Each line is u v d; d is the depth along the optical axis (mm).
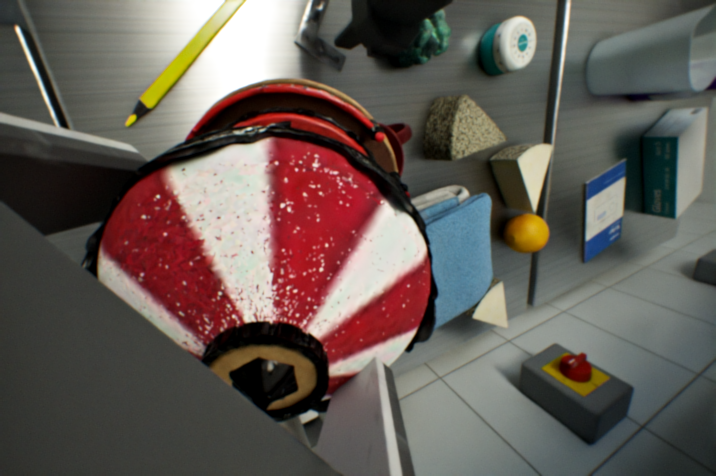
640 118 714
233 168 69
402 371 577
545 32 513
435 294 97
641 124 722
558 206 661
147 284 73
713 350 630
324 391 73
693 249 1023
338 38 306
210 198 69
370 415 72
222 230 69
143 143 312
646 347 655
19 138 52
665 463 449
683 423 500
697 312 739
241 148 70
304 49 355
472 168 521
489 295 542
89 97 285
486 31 458
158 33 295
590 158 667
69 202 69
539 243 540
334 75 379
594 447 479
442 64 442
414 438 521
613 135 683
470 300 462
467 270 440
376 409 72
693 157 743
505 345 701
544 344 692
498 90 501
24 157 53
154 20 291
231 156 69
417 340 105
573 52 556
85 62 278
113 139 301
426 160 474
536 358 569
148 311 76
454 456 488
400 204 82
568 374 516
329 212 73
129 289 76
